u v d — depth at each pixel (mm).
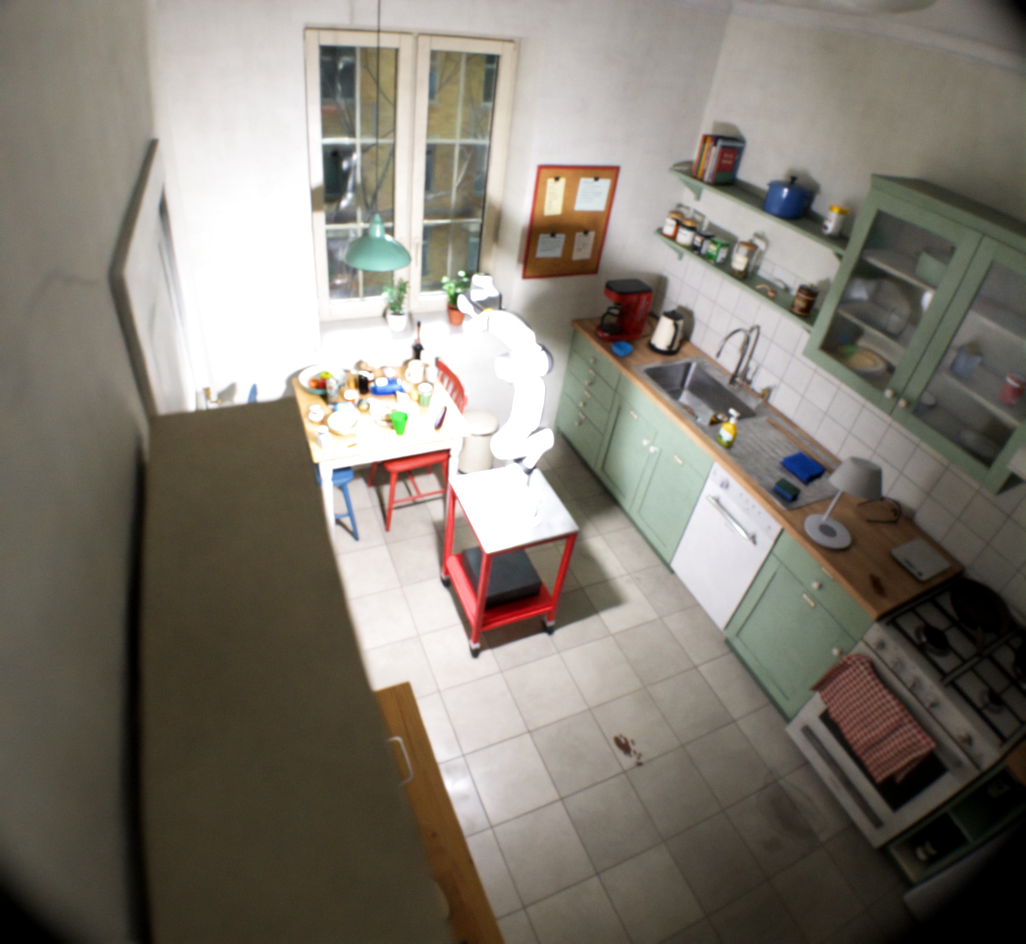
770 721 2557
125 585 661
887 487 2499
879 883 1976
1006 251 1665
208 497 786
